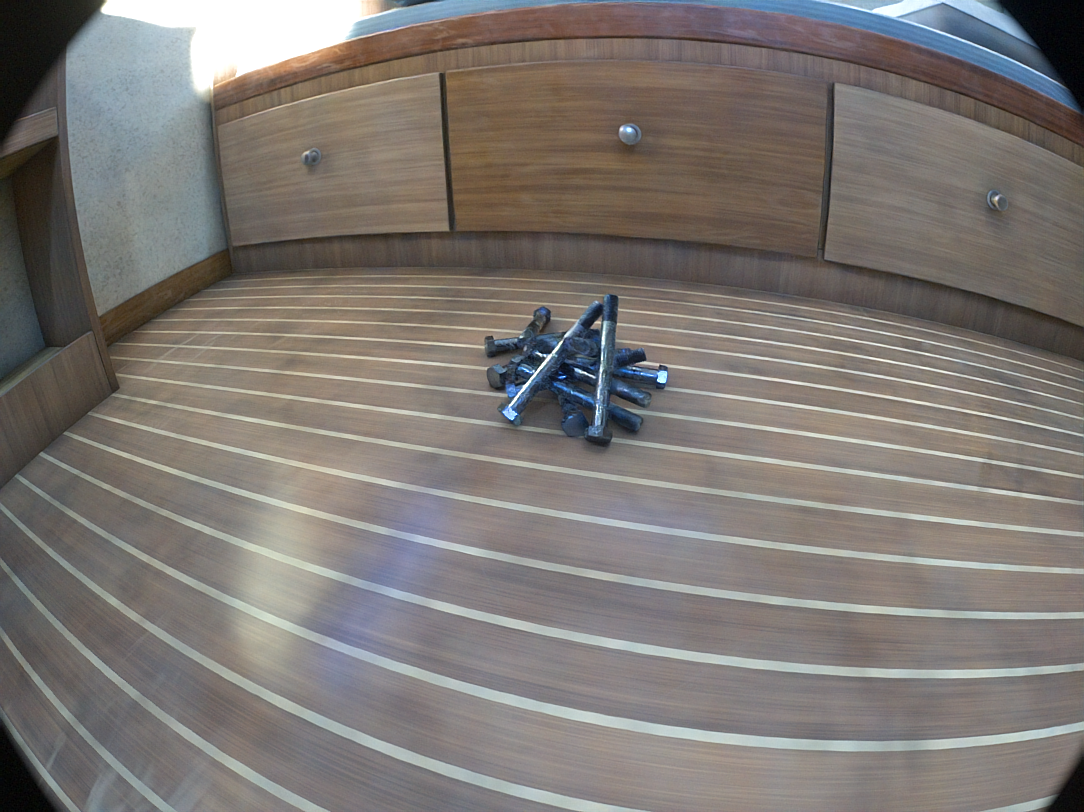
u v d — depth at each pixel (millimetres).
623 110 780
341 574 387
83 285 576
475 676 317
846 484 455
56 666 273
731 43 679
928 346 715
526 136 844
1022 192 607
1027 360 692
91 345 614
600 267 954
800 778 241
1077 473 432
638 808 240
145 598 350
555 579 384
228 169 1013
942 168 654
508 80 796
